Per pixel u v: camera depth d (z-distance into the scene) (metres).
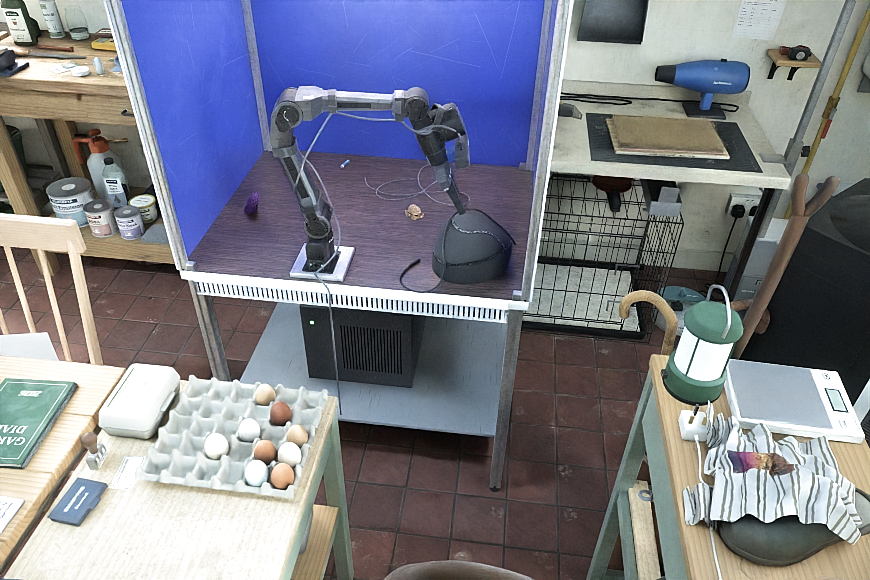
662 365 1.314
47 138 3.012
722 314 1.157
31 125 3.059
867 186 1.475
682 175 2.166
